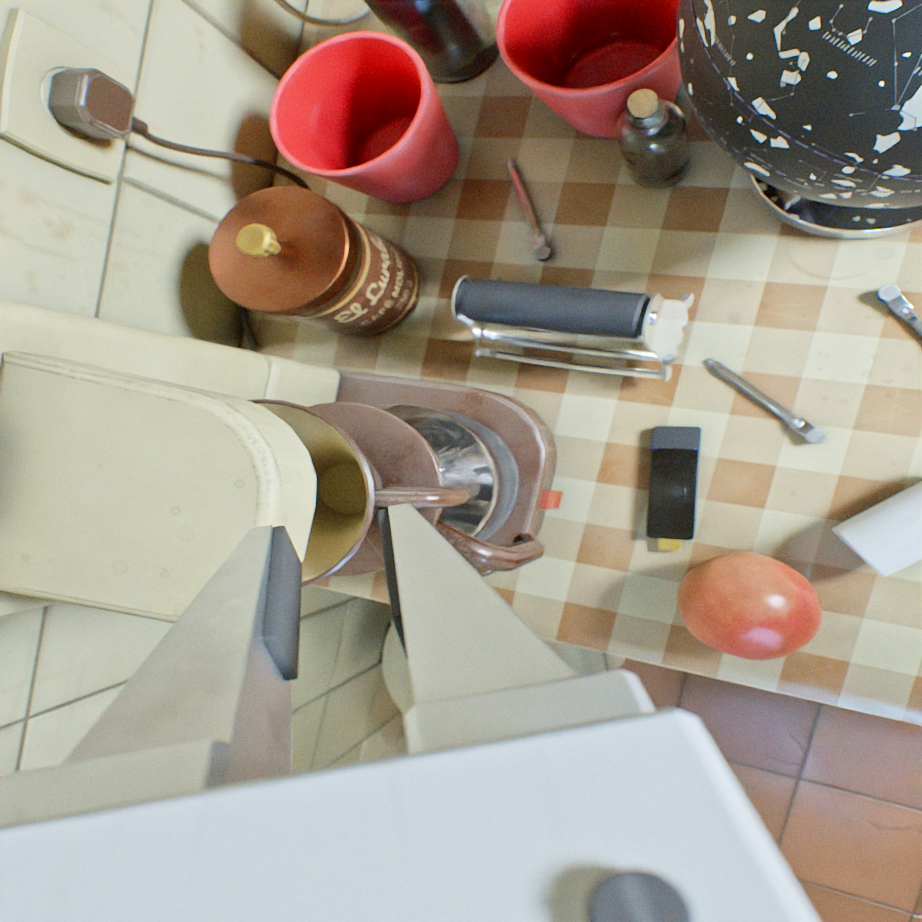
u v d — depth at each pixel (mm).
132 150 474
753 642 424
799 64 275
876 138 286
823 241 474
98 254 470
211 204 549
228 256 473
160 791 73
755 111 303
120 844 53
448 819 51
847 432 473
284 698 109
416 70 465
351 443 321
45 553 287
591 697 77
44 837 54
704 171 495
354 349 581
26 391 288
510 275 539
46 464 286
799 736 1195
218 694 90
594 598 528
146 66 468
